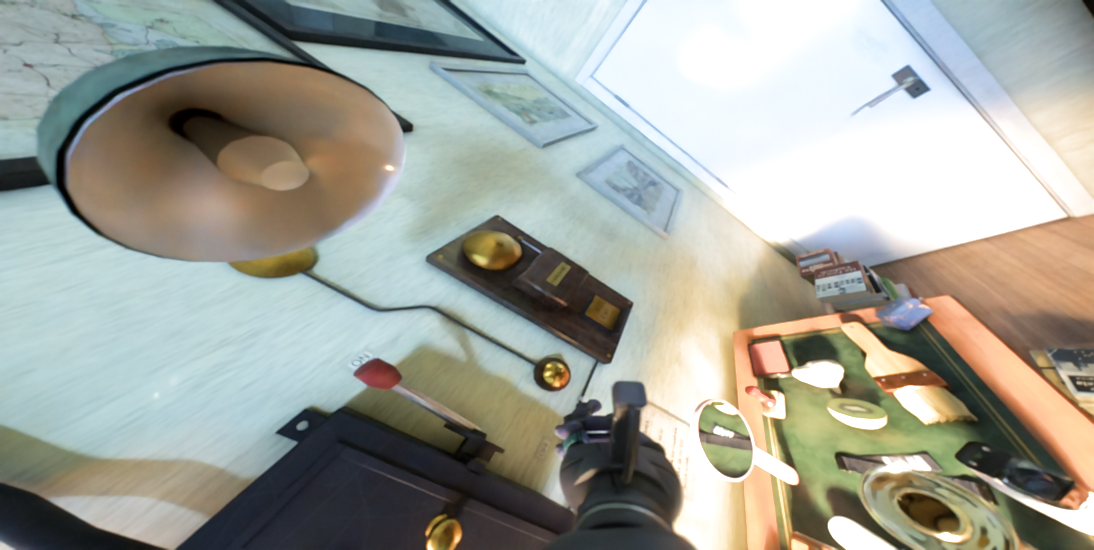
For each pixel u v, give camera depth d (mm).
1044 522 260
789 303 1168
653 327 598
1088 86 840
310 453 185
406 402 301
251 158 147
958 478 311
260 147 149
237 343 260
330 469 186
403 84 639
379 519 184
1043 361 755
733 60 1069
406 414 295
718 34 1030
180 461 209
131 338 230
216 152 142
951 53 874
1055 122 912
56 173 98
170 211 152
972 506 152
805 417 459
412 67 701
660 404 484
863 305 810
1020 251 1096
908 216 1257
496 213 549
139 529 186
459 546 196
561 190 732
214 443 221
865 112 1051
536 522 226
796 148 1210
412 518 192
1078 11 757
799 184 1312
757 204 1450
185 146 156
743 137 1247
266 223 202
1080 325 849
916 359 419
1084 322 848
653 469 121
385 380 211
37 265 227
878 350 449
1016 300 992
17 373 196
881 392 417
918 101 983
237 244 185
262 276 294
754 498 422
